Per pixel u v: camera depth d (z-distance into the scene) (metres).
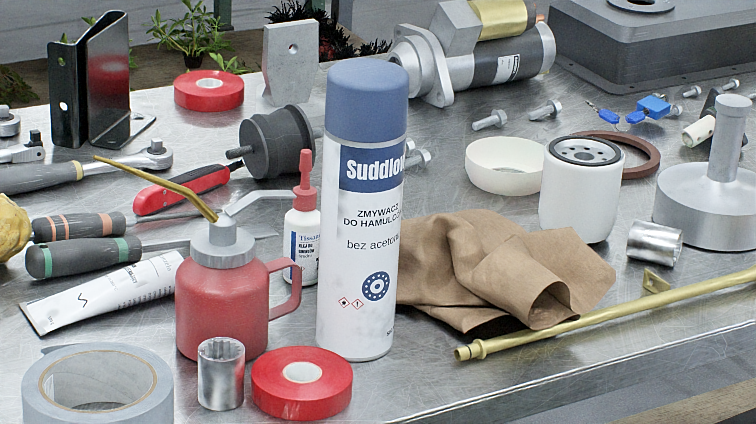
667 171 1.518
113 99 1.629
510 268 1.265
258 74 1.804
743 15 1.892
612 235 1.475
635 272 1.410
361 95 1.143
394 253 1.220
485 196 1.538
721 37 1.879
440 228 1.325
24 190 1.481
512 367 1.251
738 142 1.457
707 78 1.863
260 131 1.508
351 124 1.154
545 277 1.249
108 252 1.352
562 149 1.450
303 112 1.530
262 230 1.439
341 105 1.153
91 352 1.154
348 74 1.158
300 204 1.323
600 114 1.706
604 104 1.777
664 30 1.833
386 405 1.191
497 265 1.272
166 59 3.459
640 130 1.713
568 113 1.747
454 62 1.735
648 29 1.823
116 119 1.645
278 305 1.285
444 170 1.589
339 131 1.162
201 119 1.675
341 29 3.450
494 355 1.266
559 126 1.711
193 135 1.635
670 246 1.402
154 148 1.545
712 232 1.448
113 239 1.367
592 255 1.302
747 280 1.388
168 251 1.399
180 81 1.721
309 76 1.691
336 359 1.212
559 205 1.428
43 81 3.303
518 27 1.745
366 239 1.196
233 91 1.702
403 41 1.741
